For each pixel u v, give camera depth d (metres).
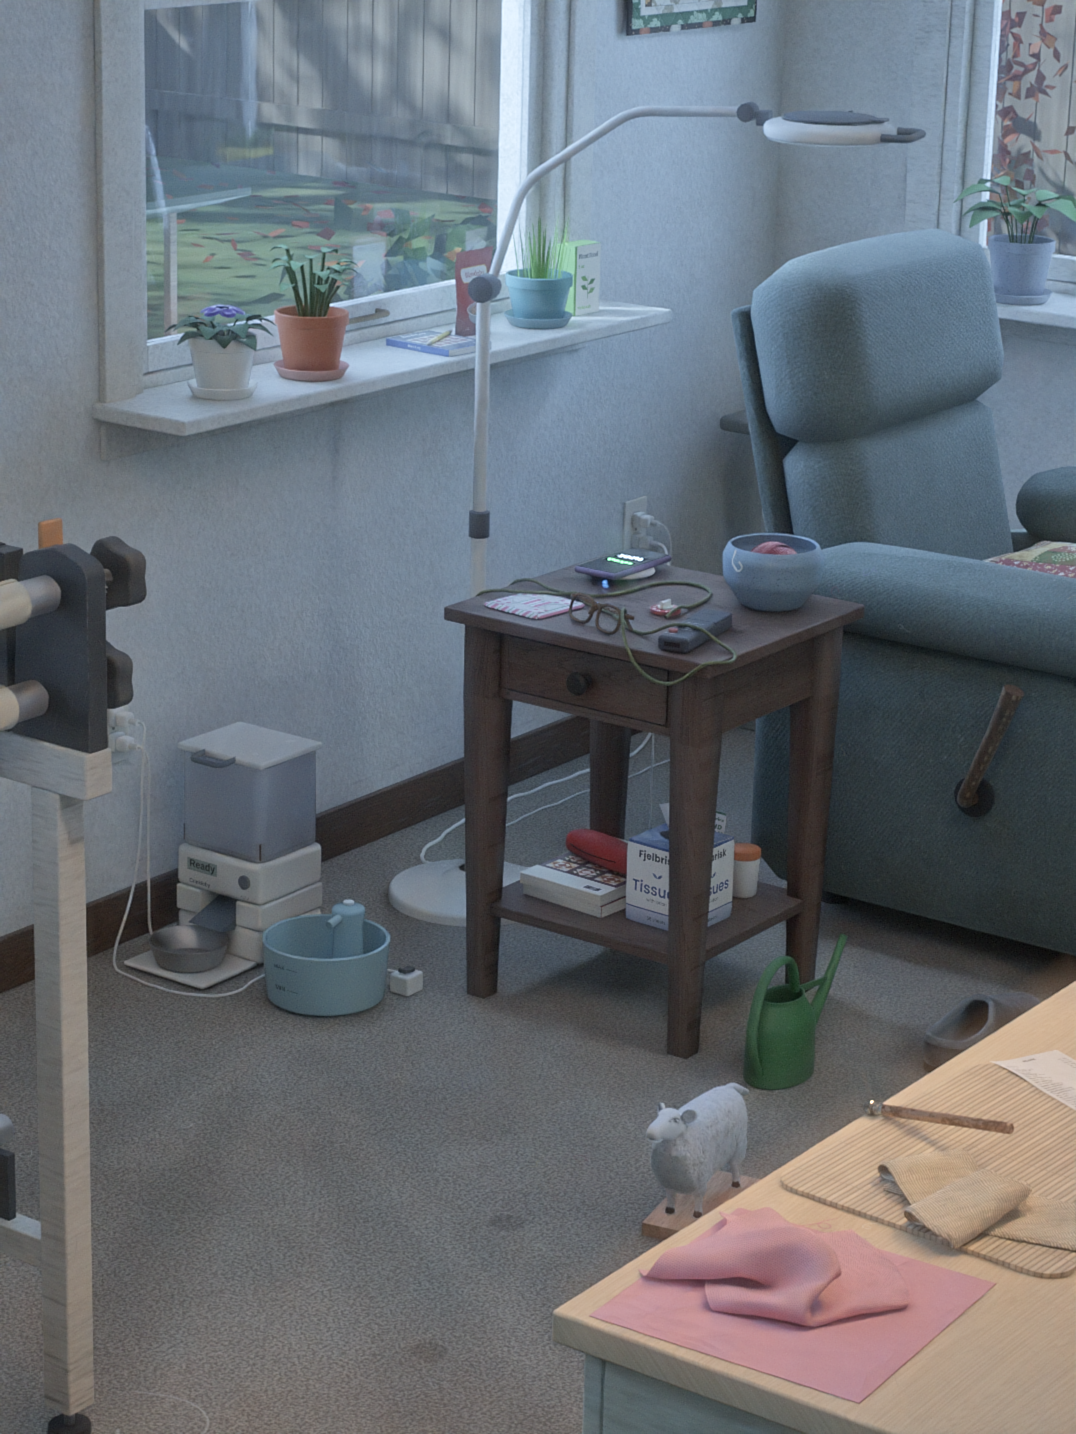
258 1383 3.716
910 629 4.849
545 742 5.870
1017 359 5.953
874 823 4.991
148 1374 3.729
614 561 4.869
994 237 5.804
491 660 4.676
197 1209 4.141
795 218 6.162
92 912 4.945
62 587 3.286
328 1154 4.309
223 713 5.127
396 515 5.395
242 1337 3.820
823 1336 2.277
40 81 4.532
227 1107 4.445
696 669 4.426
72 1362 3.547
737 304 6.136
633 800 5.747
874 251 5.192
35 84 4.525
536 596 4.721
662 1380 2.260
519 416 5.628
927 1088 2.698
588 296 5.551
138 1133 4.356
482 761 4.731
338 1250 4.041
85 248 4.670
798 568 4.649
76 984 3.431
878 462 5.138
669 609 4.670
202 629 5.046
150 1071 4.555
